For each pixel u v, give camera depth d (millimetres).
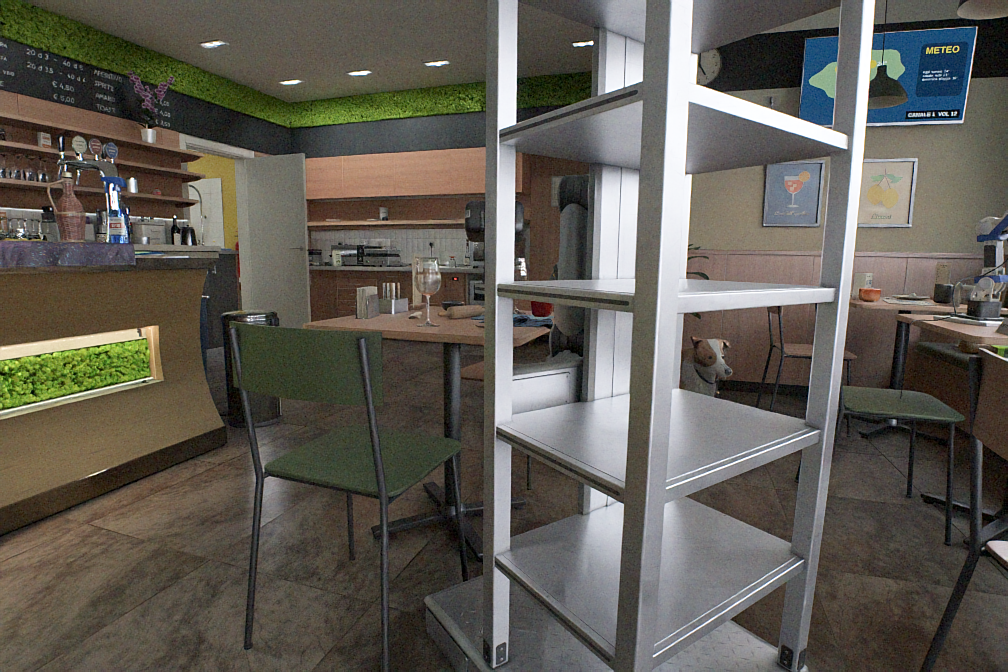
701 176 3728
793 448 894
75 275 1946
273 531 1812
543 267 5906
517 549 1017
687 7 593
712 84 3619
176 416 2421
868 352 3532
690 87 628
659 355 642
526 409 1085
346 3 3762
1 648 1213
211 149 5306
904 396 1972
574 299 755
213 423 2576
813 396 952
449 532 1830
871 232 3437
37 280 1828
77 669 1165
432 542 1763
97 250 1934
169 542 1721
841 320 915
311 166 6313
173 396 2436
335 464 1280
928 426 3030
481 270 5476
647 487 664
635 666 703
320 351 1050
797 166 3518
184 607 1399
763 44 3483
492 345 942
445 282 5648
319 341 1048
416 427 2956
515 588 1295
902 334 2852
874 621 1367
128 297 2195
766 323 3717
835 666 1213
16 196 3688
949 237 3296
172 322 2436
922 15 3176
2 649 1210
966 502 2053
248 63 4953
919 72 3123
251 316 2814
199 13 3886
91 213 4201
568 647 1094
